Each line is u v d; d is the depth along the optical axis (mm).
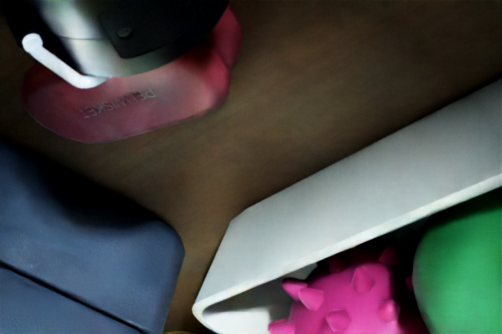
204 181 393
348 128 339
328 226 332
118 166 398
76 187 407
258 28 305
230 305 408
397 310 342
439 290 305
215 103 299
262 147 362
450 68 299
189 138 369
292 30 302
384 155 325
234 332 407
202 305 387
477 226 297
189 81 290
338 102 328
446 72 301
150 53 249
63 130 330
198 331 525
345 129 340
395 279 351
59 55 260
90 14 235
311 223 343
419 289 315
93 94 308
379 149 330
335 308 352
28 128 389
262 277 355
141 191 411
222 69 290
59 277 396
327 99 328
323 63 312
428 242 311
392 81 312
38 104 320
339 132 342
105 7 233
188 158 381
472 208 301
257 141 360
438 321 310
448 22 282
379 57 303
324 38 302
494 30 280
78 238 403
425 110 320
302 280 383
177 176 394
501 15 274
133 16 237
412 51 297
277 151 362
